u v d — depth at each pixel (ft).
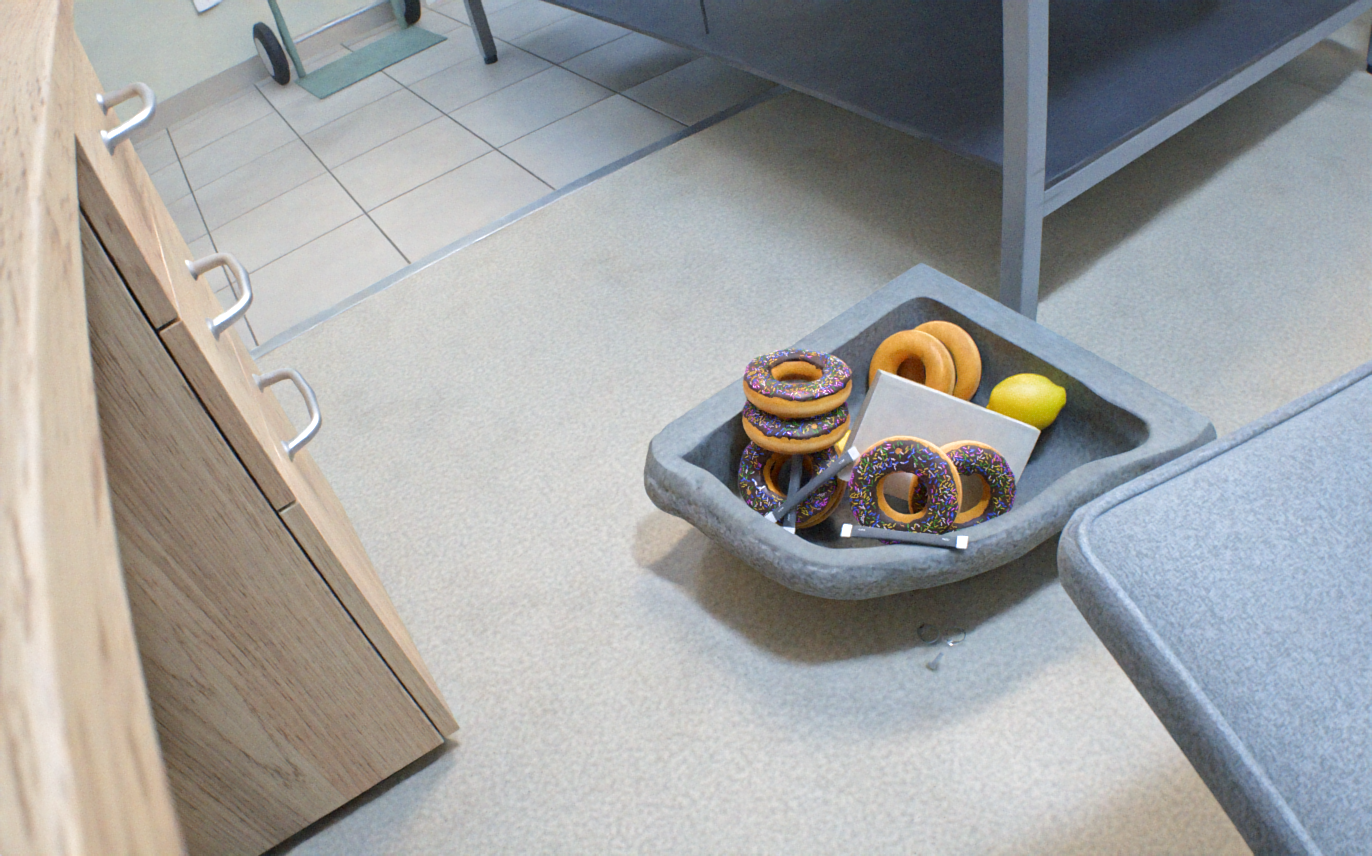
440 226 5.610
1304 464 1.318
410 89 7.550
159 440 1.885
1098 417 2.949
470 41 8.150
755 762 2.769
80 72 2.046
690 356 4.224
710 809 2.686
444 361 4.575
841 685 2.901
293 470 2.480
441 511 3.819
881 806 2.585
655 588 3.327
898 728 2.752
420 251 5.435
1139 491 1.394
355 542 3.312
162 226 2.377
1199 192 4.417
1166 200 4.415
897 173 5.034
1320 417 1.386
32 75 1.007
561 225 5.308
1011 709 2.713
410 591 3.535
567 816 2.752
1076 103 3.772
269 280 5.603
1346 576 1.164
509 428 4.111
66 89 1.094
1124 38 4.185
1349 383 1.447
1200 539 1.273
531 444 4.007
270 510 2.133
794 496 2.879
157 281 1.724
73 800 0.244
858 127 5.501
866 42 4.591
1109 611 1.271
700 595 3.266
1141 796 2.415
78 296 0.624
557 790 2.823
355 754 2.712
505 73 7.325
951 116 3.859
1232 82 3.848
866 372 3.452
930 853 2.451
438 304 4.966
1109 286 4.020
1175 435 2.709
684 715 2.935
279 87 8.512
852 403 3.453
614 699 3.027
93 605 0.353
